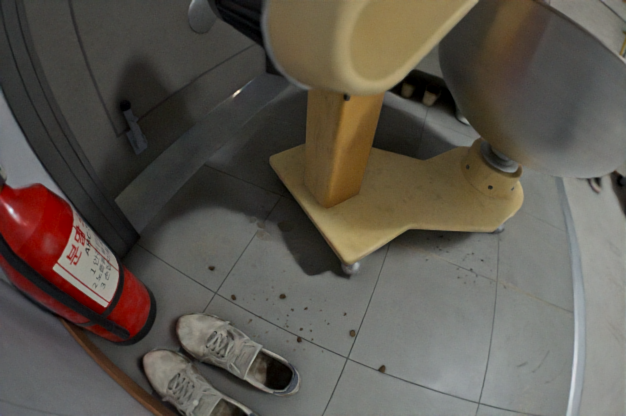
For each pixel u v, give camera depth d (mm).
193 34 689
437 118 1015
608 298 546
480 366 472
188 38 680
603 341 464
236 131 882
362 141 472
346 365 479
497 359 478
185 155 798
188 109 818
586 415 345
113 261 389
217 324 467
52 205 258
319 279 587
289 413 420
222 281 569
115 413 246
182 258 595
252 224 663
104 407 239
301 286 575
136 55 550
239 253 614
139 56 560
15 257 185
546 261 633
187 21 643
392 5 131
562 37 224
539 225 713
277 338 505
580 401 375
